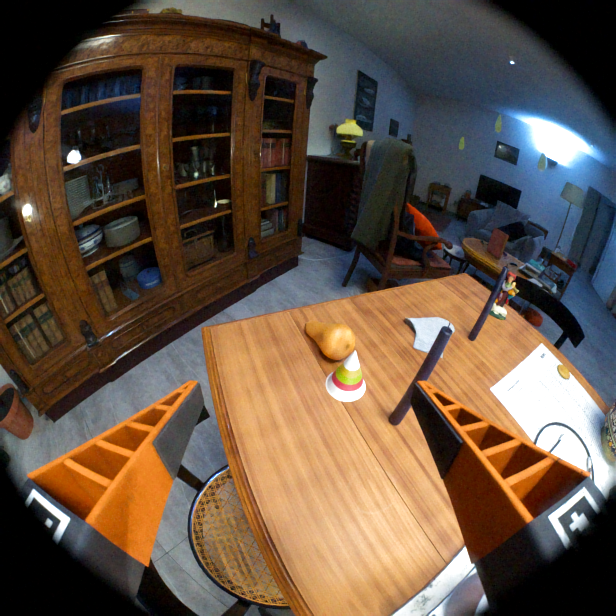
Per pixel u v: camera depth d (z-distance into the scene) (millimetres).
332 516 253
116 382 1129
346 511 259
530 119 2569
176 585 395
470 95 2912
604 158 1700
